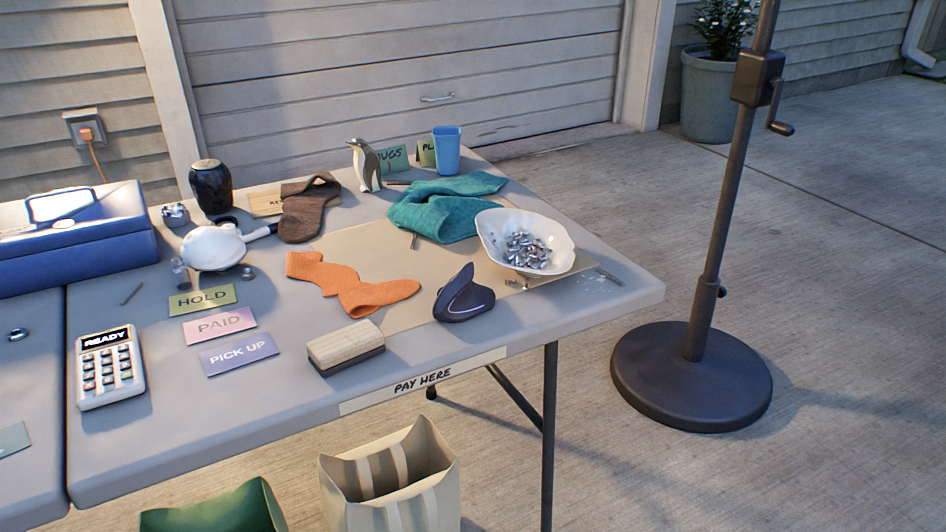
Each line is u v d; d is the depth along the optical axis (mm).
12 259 1027
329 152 3221
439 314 971
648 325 2126
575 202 3036
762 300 2338
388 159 1467
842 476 1659
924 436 1774
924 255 2603
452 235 1217
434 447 1478
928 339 2139
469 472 1676
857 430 1794
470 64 3364
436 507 1324
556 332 1003
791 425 1812
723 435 1781
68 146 2466
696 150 3590
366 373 890
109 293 1063
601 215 2920
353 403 868
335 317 1003
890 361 2045
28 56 2277
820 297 2352
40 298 1052
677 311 2282
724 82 3432
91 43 2349
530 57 3518
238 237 1117
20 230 1050
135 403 842
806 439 1767
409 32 3127
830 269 2516
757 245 2680
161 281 1094
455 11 3189
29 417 822
